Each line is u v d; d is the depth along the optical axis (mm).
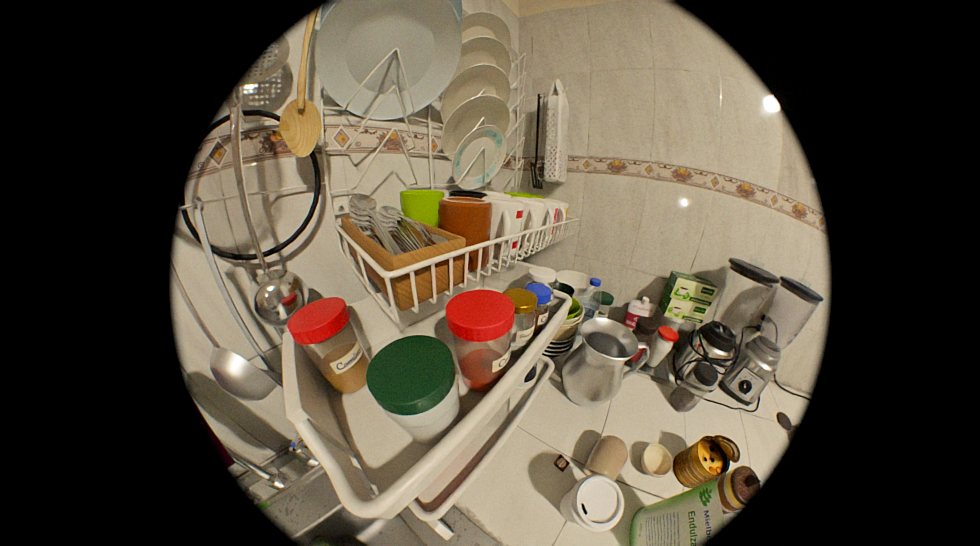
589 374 340
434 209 297
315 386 153
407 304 175
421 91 248
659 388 393
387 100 230
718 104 215
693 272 432
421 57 189
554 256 710
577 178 557
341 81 152
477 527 172
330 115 184
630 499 187
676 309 430
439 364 145
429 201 283
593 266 641
